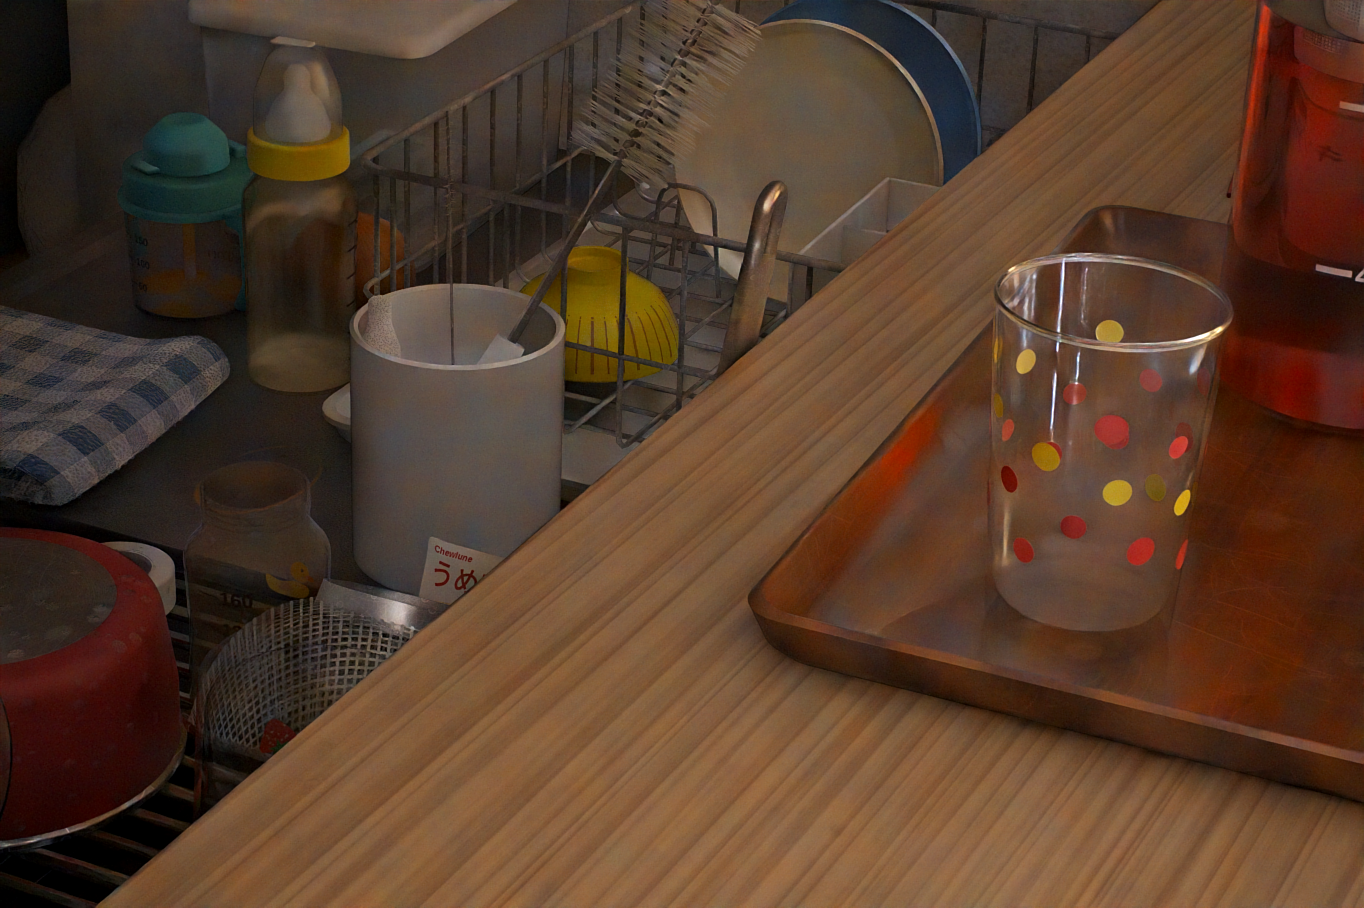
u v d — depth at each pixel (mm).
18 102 3859
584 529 917
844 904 735
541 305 1360
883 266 1129
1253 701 826
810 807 776
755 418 998
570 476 1424
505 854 750
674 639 855
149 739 1155
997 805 780
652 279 1703
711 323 1582
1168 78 1358
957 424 981
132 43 2030
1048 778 794
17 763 1112
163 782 1168
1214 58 1389
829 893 739
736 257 1615
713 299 1612
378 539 1343
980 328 1077
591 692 826
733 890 739
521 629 857
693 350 1612
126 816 1155
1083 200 1205
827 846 759
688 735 807
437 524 1325
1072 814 778
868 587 879
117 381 1484
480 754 793
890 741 808
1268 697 829
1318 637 862
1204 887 749
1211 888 749
